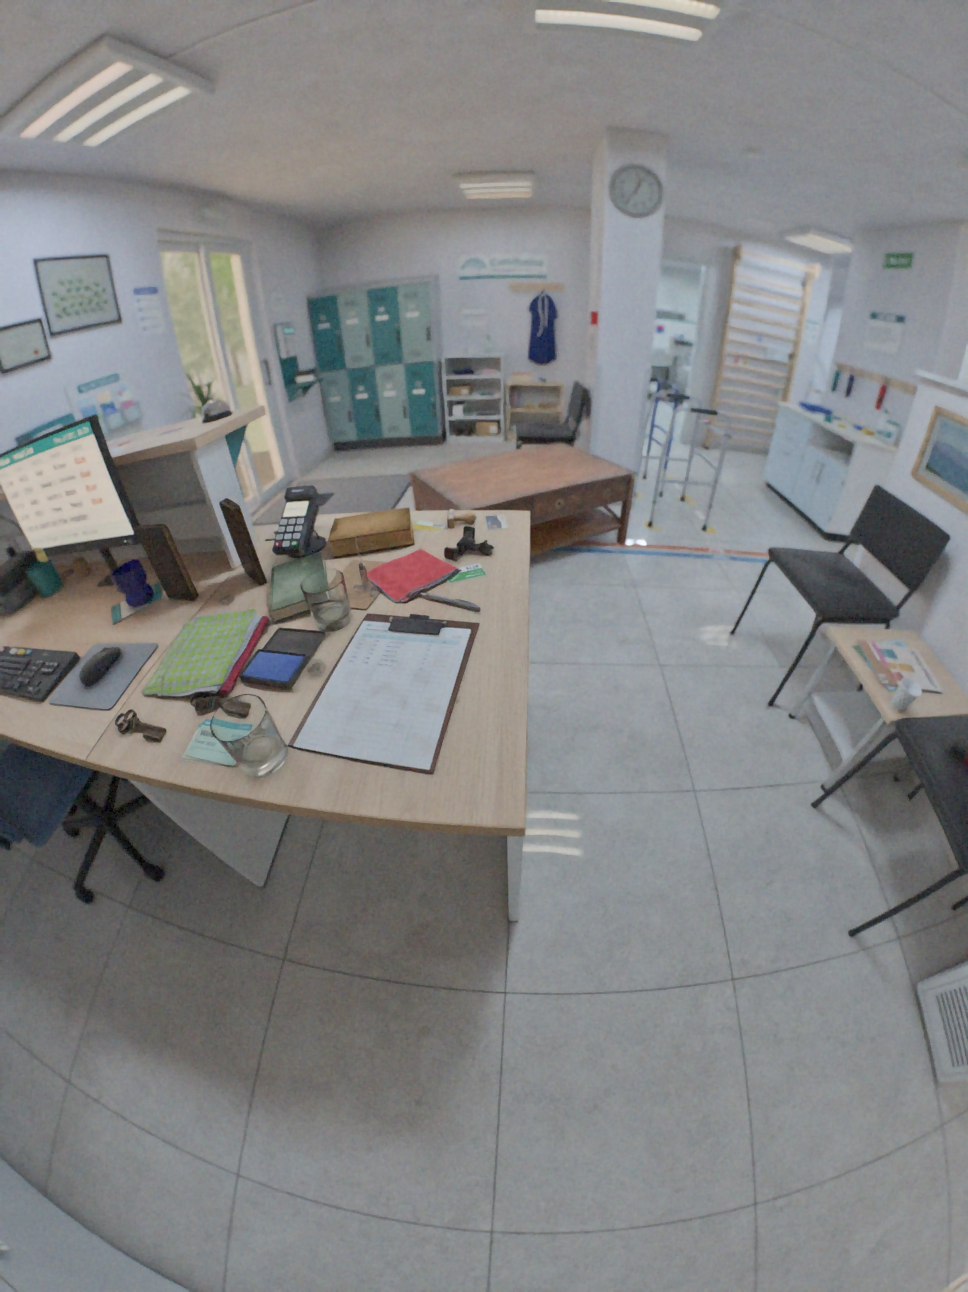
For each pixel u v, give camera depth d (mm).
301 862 1102
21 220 648
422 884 1076
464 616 799
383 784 529
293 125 1133
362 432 4177
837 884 978
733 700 1576
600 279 2053
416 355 3648
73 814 1101
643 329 2183
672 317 6231
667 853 1129
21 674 638
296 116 1058
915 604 1251
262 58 586
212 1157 443
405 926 982
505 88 1055
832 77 526
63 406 1261
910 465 1212
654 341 6557
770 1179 417
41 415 1155
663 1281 264
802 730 1440
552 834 1195
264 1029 730
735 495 3294
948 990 563
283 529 939
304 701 637
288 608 790
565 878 1089
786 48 474
